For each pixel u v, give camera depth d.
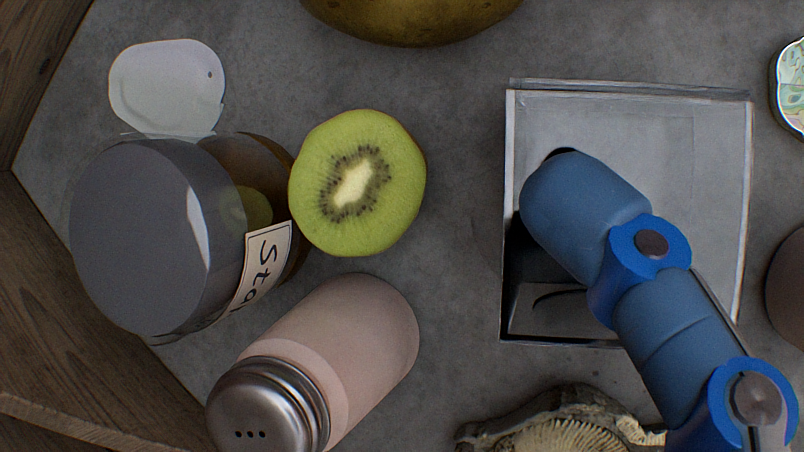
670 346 0.084
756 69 0.213
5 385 0.213
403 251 0.263
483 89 0.245
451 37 0.207
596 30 0.229
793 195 0.215
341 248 0.232
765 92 0.213
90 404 0.245
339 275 0.263
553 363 0.252
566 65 0.235
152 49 0.283
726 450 0.070
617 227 0.099
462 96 0.248
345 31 0.211
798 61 0.196
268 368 0.173
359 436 0.282
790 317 0.191
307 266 0.276
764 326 0.225
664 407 0.083
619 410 0.231
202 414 0.297
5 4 0.233
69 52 0.301
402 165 0.221
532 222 0.111
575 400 0.229
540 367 0.254
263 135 0.273
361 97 0.259
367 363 0.207
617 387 0.246
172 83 0.281
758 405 0.072
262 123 0.273
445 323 0.263
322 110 0.264
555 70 0.236
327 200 0.230
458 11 0.191
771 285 0.211
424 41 0.205
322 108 0.264
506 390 0.259
